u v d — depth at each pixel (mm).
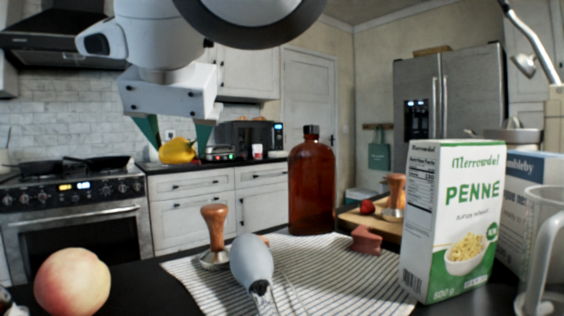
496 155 270
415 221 282
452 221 258
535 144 563
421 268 270
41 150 1529
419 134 2234
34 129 1495
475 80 1733
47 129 1547
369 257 392
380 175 3307
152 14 196
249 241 333
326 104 3237
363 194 3159
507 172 332
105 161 1316
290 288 319
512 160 320
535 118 1531
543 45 1435
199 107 276
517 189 307
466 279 275
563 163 249
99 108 1752
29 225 1062
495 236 282
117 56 228
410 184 292
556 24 1343
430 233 260
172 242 1555
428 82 2033
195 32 231
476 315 235
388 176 498
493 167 270
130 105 275
